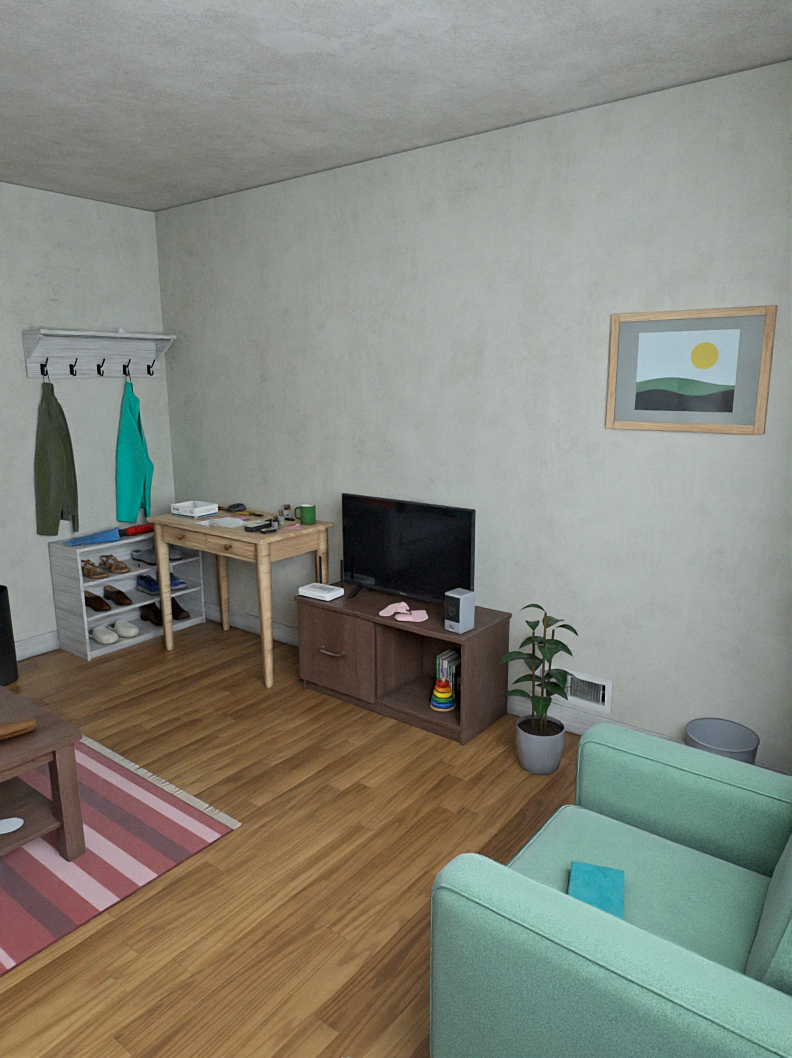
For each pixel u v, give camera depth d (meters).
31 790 2.389
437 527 3.059
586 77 2.318
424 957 1.877
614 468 2.755
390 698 3.216
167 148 3.015
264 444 3.942
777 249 2.300
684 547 2.643
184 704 3.341
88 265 3.908
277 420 3.847
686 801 1.679
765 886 1.514
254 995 1.764
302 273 3.559
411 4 1.856
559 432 2.868
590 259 2.674
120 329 3.931
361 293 3.356
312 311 3.562
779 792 1.575
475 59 2.183
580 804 1.868
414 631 2.966
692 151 2.402
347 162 3.231
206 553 4.434
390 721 3.167
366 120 2.701
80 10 1.874
